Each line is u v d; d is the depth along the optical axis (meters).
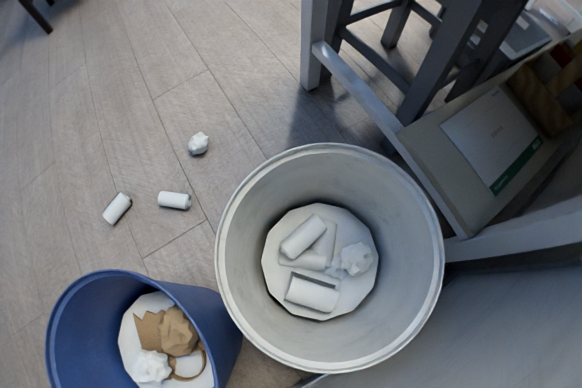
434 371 0.260
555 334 0.166
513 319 0.239
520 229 0.276
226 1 0.827
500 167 0.413
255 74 0.715
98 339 0.350
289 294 0.386
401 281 0.359
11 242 0.588
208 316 0.340
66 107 0.716
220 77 0.716
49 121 0.705
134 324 0.395
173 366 0.374
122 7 0.864
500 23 0.384
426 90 0.419
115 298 0.373
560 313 0.182
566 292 0.198
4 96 0.769
